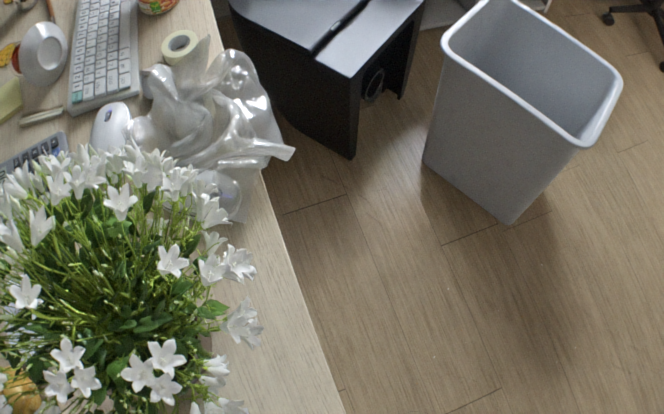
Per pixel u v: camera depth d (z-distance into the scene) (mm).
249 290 507
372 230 1325
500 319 1222
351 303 1238
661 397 1103
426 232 1326
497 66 1238
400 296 1248
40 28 567
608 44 1693
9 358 248
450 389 1143
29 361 247
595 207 1370
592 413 1100
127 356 258
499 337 1201
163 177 294
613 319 1216
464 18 1006
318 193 1369
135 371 235
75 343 308
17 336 267
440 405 1125
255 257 523
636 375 1139
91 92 590
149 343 239
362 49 1077
